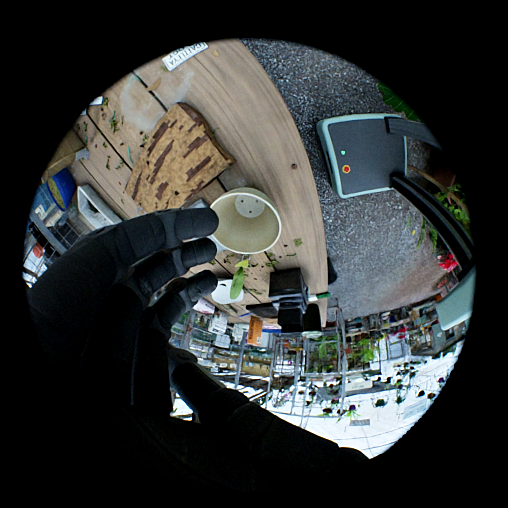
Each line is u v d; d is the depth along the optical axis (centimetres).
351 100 24.3
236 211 21.7
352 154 41.4
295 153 13.2
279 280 32.1
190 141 11.5
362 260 134.2
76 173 10.7
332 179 61.4
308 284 38.7
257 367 413.0
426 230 64.9
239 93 7.3
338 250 131.1
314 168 73.0
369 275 153.9
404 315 219.9
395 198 63.9
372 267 138.8
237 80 5.7
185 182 16.7
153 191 17.6
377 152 33.8
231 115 10.0
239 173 16.9
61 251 17.1
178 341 378.6
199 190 18.1
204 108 8.9
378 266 135.1
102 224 26.6
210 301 65.8
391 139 23.4
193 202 21.9
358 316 308.5
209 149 12.5
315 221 21.4
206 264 38.1
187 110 8.0
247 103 8.5
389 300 209.8
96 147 8.5
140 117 7.8
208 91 6.9
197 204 21.2
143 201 19.5
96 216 24.1
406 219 71.8
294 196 18.6
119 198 20.4
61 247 17.0
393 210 73.0
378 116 17.8
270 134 11.7
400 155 26.8
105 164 12.6
